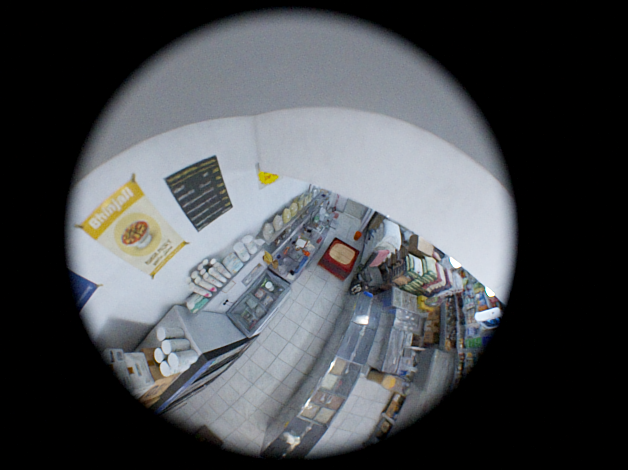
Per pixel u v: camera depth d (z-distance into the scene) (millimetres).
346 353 1170
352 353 1152
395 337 1184
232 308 1637
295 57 67
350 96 200
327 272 3003
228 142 630
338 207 4699
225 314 1581
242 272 1597
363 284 2533
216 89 134
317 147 594
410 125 226
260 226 1491
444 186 255
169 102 93
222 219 946
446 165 203
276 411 722
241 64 71
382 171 458
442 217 325
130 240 315
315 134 540
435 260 1580
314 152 629
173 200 512
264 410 720
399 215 525
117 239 236
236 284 1588
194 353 446
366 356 1067
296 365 1501
